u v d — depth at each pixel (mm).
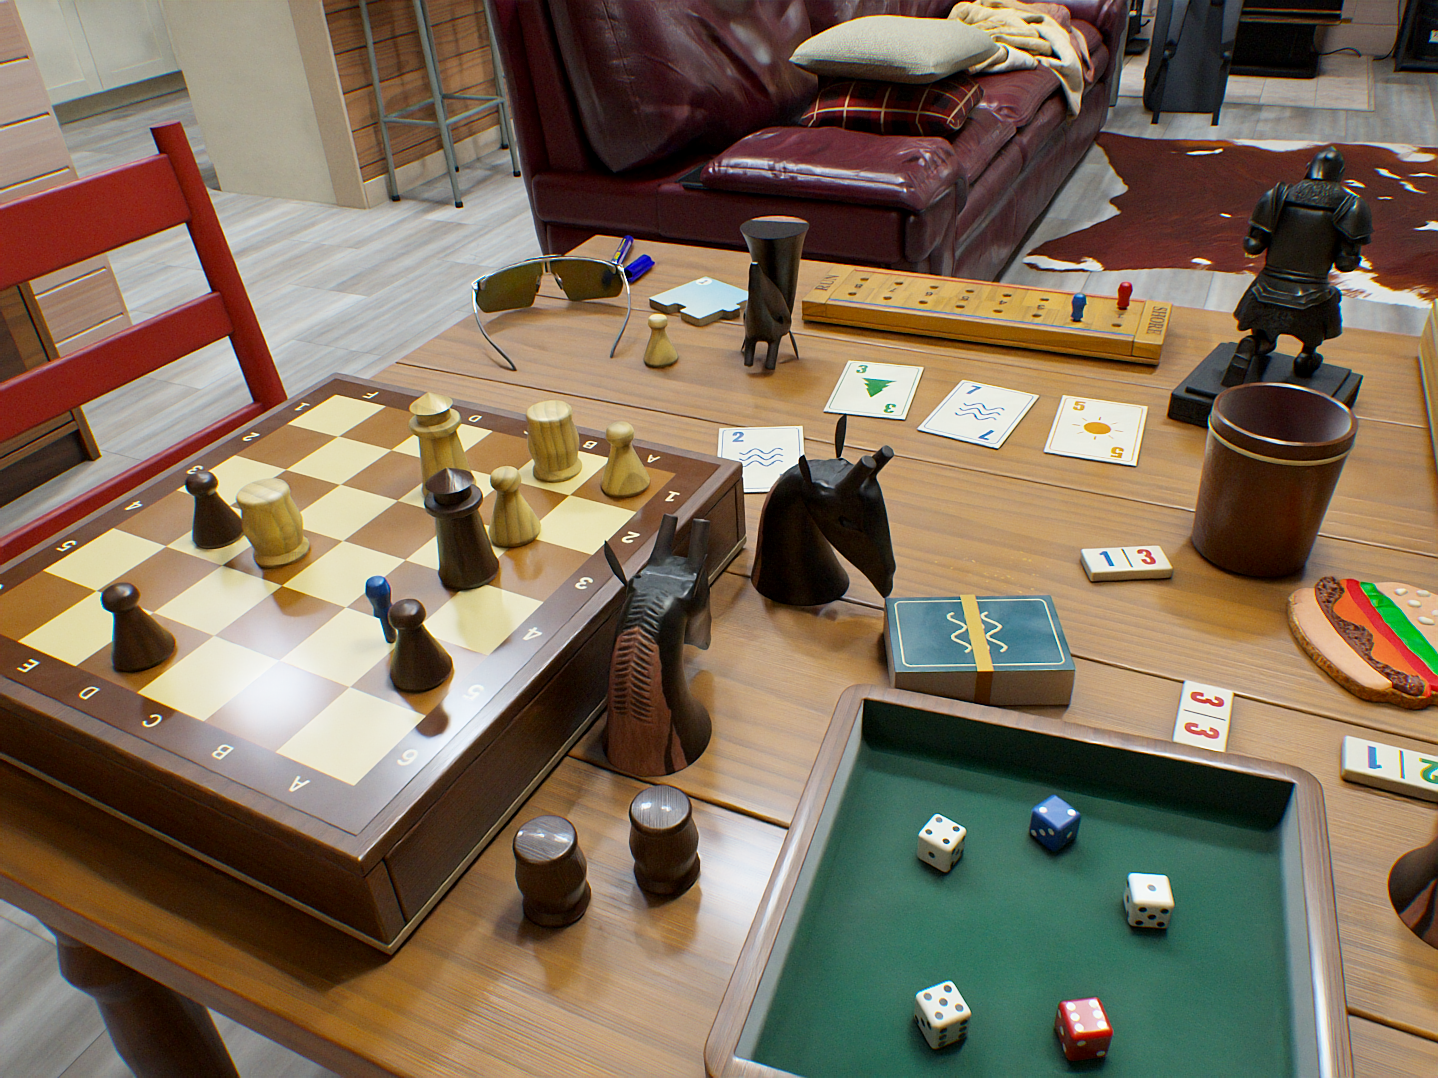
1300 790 463
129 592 510
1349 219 707
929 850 469
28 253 943
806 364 906
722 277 1075
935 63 2321
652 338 908
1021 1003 419
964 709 513
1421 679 549
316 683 509
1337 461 597
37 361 2216
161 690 510
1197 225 3244
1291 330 750
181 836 497
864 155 2129
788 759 541
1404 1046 405
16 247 934
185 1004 754
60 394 983
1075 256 3082
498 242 3419
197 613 558
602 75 2148
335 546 603
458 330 998
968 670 552
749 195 2174
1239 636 600
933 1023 398
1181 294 2839
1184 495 718
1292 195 724
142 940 471
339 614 552
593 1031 427
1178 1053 399
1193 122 4195
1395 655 566
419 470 667
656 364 911
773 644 614
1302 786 464
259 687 509
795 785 527
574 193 2338
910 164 2082
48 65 4928
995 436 789
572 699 541
